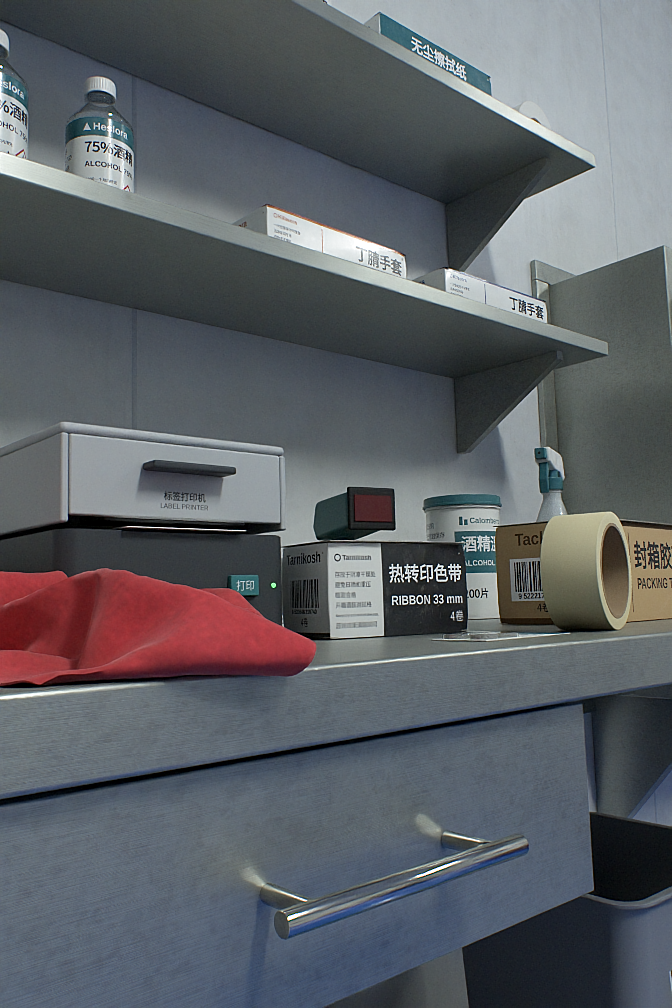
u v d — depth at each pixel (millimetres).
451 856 442
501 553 918
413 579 738
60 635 433
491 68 1626
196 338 1124
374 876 457
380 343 1237
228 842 401
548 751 566
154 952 371
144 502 612
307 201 1279
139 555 605
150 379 1072
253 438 1167
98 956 355
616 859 1220
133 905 368
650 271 1491
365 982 445
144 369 1068
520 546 902
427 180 1399
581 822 582
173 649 372
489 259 1558
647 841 1188
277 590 681
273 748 409
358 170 1358
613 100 1922
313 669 430
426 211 1456
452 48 1553
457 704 496
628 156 1940
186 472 628
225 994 392
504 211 1388
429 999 1268
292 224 1010
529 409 1589
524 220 1644
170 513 625
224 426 1138
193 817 391
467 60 1579
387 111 1197
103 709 356
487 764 526
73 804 355
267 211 986
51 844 348
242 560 662
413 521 1354
